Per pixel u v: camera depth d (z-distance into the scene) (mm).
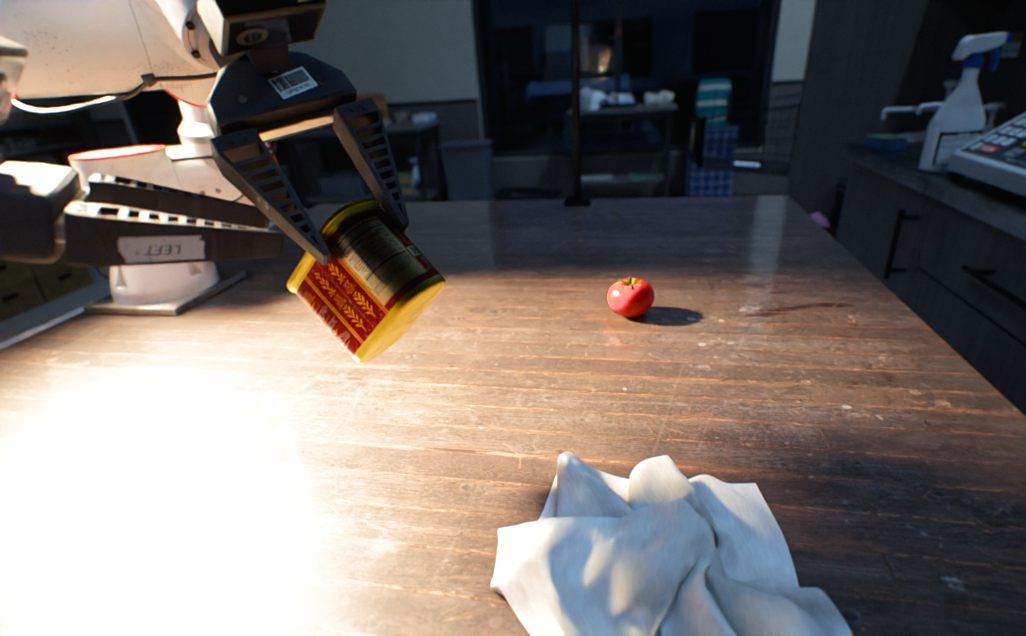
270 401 567
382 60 4529
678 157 4447
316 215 1333
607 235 1030
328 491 438
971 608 315
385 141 417
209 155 800
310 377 608
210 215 384
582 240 1011
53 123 6374
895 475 415
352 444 492
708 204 1195
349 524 404
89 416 562
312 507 423
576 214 1187
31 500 450
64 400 595
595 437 480
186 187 798
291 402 563
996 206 945
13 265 3239
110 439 523
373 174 407
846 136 2228
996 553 347
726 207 1162
